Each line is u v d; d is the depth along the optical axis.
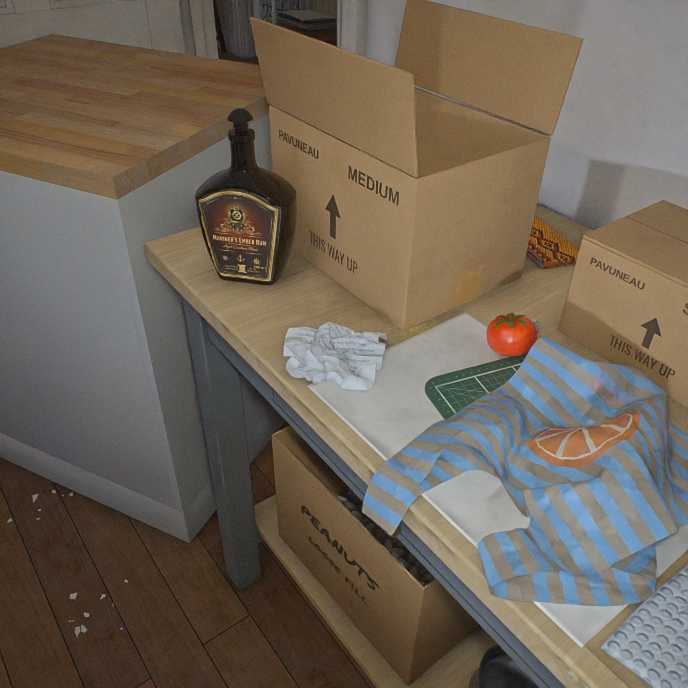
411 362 0.762
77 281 1.181
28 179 1.084
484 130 0.870
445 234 0.764
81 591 1.462
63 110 1.235
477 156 0.897
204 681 1.310
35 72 1.431
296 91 0.797
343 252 0.858
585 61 0.959
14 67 1.459
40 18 1.711
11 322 1.358
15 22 1.680
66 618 1.411
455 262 0.804
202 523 1.596
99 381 1.336
